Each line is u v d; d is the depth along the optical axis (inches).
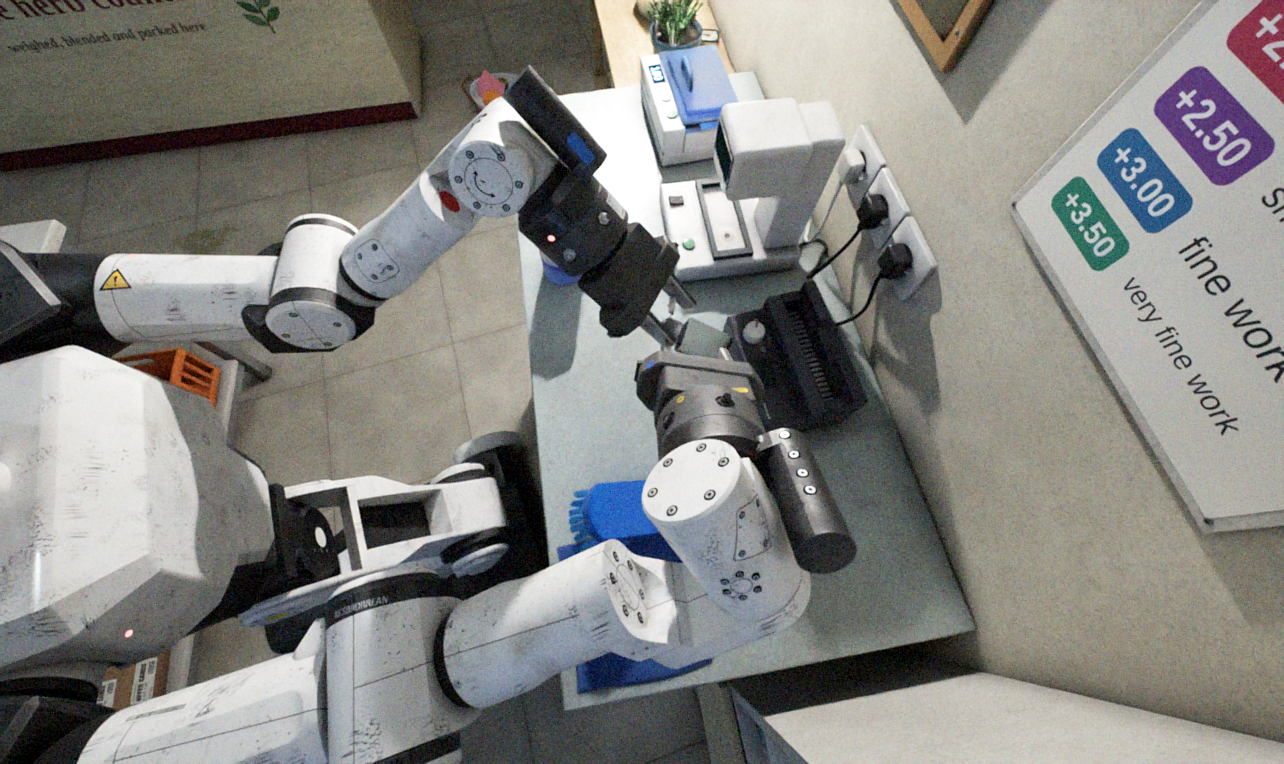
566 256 18.72
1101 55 16.14
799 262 35.68
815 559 11.32
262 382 69.15
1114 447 17.72
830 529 10.97
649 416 31.18
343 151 86.45
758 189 27.83
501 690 13.12
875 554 27.80
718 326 33.68
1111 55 15.86
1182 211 14.31
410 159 85.52
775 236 32.65
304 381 69.14
